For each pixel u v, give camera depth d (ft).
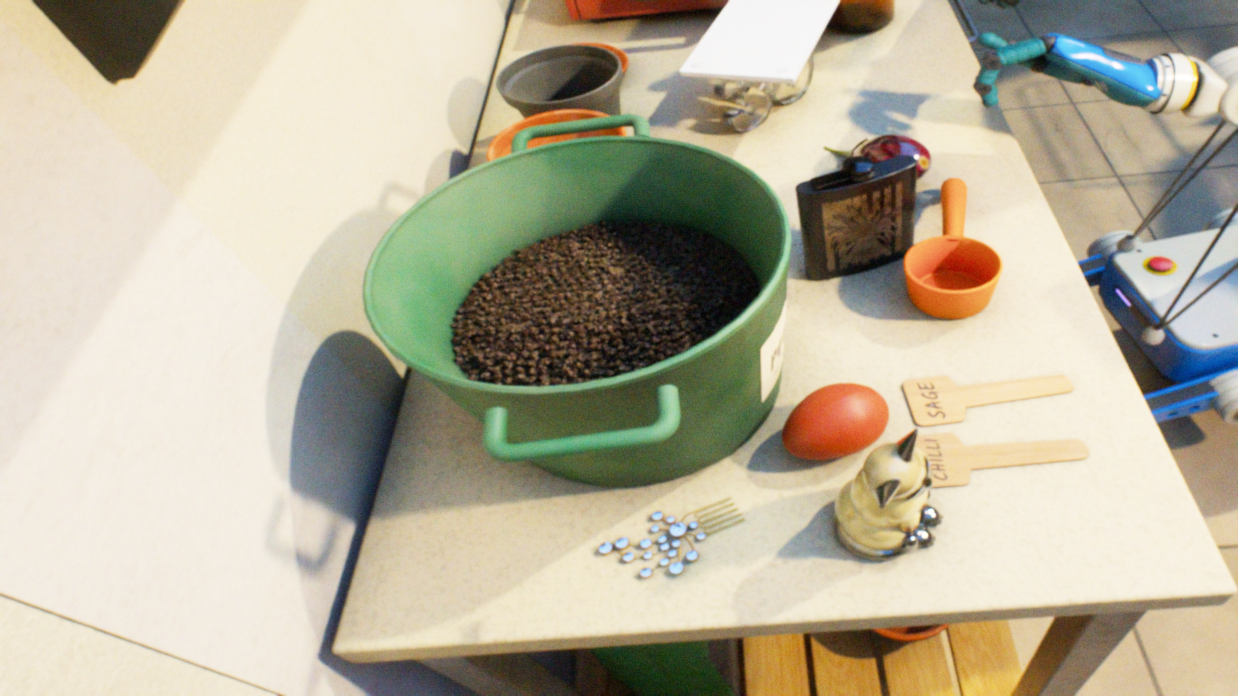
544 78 3.189
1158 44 7.934
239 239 1.868
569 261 2.218
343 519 2.108
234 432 1.761
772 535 1.994
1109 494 1.985
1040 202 2.724
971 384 2.245
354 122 2.458
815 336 2.416
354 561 2.129
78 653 1.331
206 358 1.711
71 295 1.415
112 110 1.561
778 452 2.154
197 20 1.835
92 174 1.494
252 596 1.743
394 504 2.155
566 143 2.167
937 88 3.236
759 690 3.572
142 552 1.482
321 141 2.264
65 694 1.299
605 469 1.992
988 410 2.182
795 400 2.264
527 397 1.622
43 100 1.416
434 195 2.070
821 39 3.577
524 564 2.003
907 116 3.127
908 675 3.557
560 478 2.162
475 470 2.205
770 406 2.195
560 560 2.001
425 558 2.039
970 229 2.667
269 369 1.905
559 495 2.127
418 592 1.979
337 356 2.189
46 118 1.417
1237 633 4.178
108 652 1.385
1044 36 2.657
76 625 1.338
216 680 1.611
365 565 2.041
